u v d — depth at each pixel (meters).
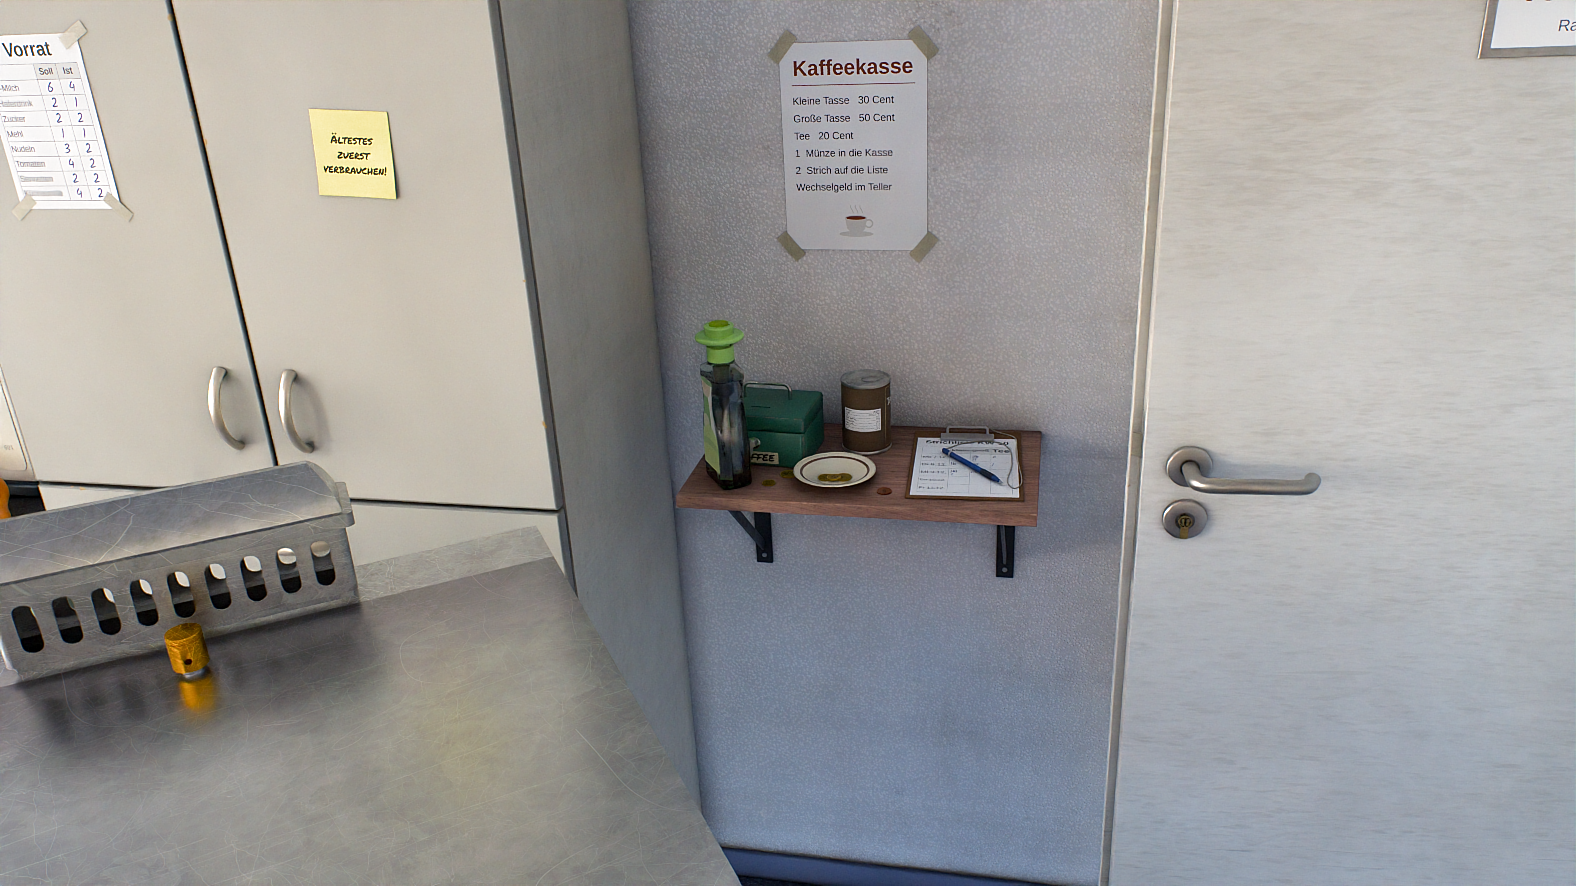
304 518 1.260
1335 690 1.573
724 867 0.914
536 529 1.451
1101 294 1.757
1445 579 1.491
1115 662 1.635
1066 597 1.961
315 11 1.363
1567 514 1.437
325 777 1.036
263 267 1.508
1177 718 1.623
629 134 1.754
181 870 0.939
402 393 1.537
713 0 1.711
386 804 1.000
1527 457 1.417
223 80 1.420
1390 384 1.406
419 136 1.395
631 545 1.833
